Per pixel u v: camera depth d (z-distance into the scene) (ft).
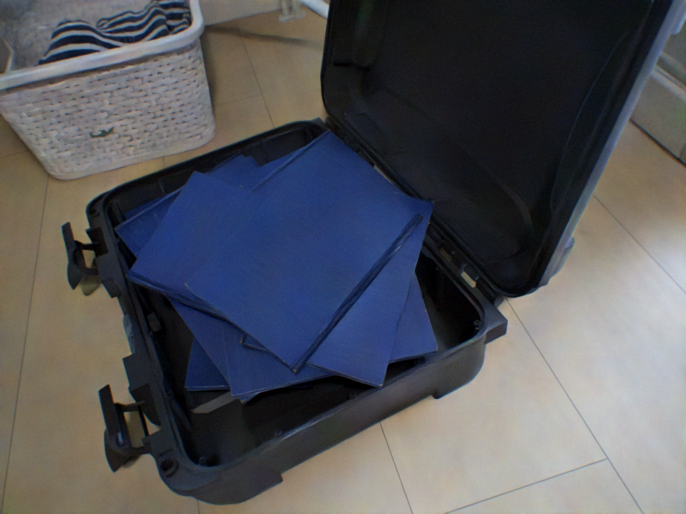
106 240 2.324
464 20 2.017
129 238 2.351
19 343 2.371
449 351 1.775
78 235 2.806
